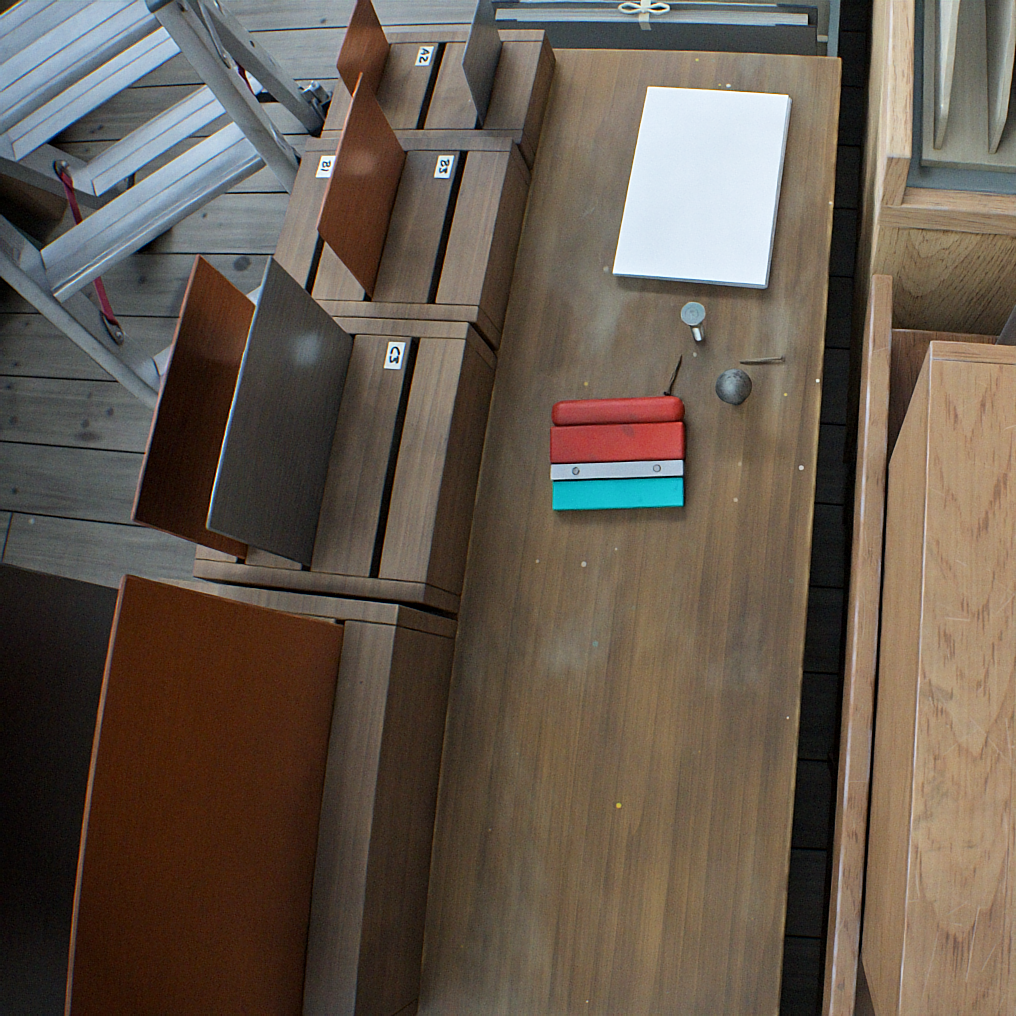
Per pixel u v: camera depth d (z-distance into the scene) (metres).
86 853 0.380
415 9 1.909
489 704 0.783
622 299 0.882
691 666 0.791
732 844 0.751
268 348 0.636
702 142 0.914
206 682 0.489
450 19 1.898
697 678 0.788
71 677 0.521
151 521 0.597
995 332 1.034
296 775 0.600
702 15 1.127
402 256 0.821
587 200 0.912
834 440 1.634
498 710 0.782
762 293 0.882
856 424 1.401
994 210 0.750
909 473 0.564
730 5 1.112
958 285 0.929
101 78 1.252
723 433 0.846
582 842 0.752
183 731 0.465
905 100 0.696
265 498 0.650
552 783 0.765
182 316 0.616
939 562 0.462
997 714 0.441
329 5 1.921
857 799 0.666
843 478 1.616
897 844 0.475
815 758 1.491
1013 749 0.437
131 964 0.408
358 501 0.745
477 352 0.814
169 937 0.444
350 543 0.736
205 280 0.640
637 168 0.907
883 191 0.733
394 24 1.899
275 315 0.642
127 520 1.607
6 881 0.454
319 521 0.741
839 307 1.701
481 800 0.761
